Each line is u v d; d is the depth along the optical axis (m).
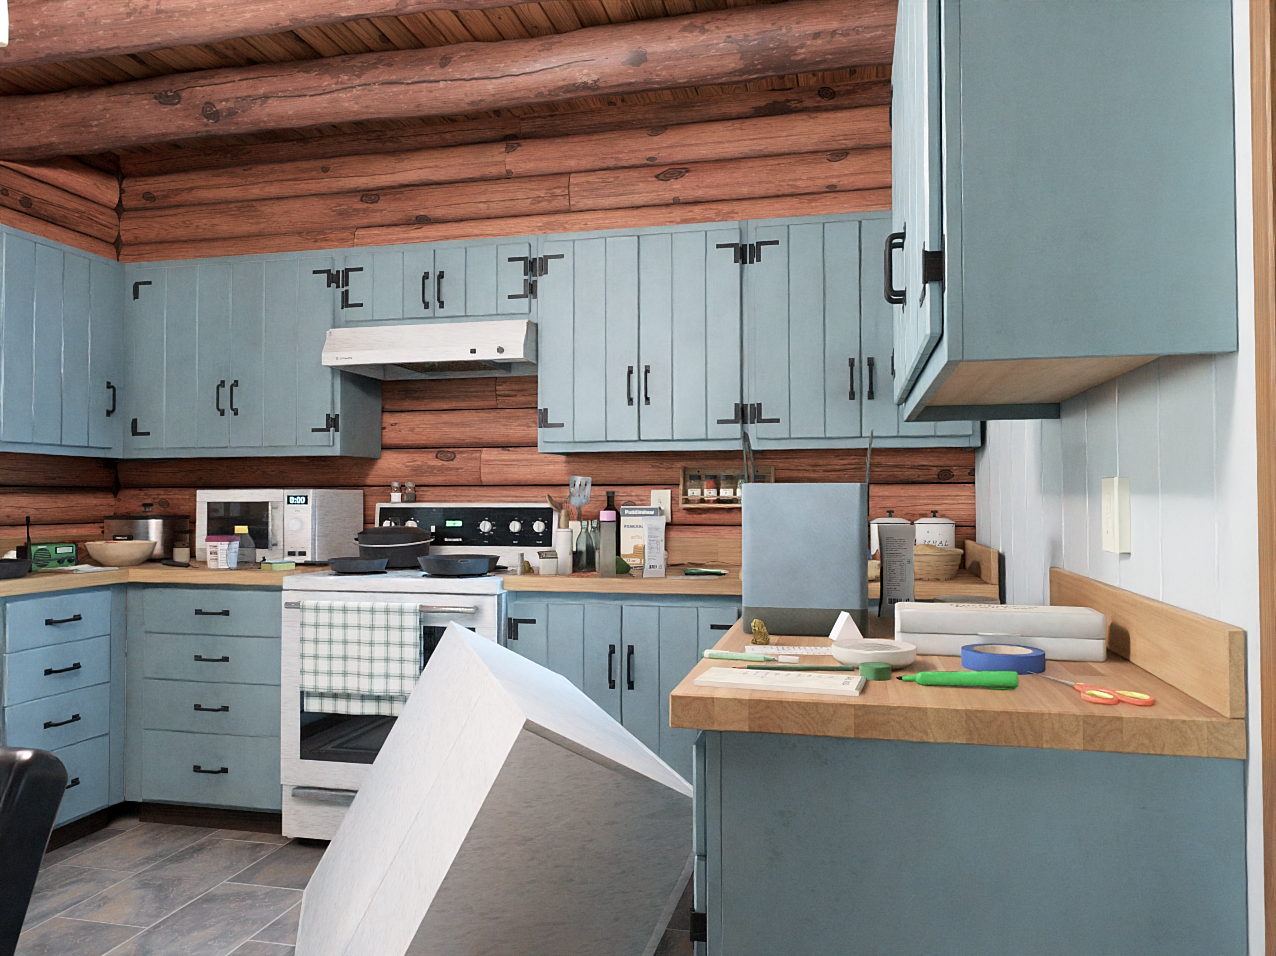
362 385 3.551
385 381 3.706
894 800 1.092
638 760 1.530
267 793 3.078
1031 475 2.193
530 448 3.576
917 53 1.226
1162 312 1.038
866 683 1.203
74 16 2.540
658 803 1.399
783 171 3.358
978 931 1.068
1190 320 1.032
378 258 3.349
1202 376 1.126
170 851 3.015
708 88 3.361
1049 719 1.046
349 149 3.775
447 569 2.929
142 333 3.571
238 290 3.478
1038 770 1.057
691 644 2.765
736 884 1.132
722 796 1.138
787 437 3.002
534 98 2.944
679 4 2.789
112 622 3.182
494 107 3.004
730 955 1.132
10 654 2.773
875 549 3.108
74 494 3.774
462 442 3.635
